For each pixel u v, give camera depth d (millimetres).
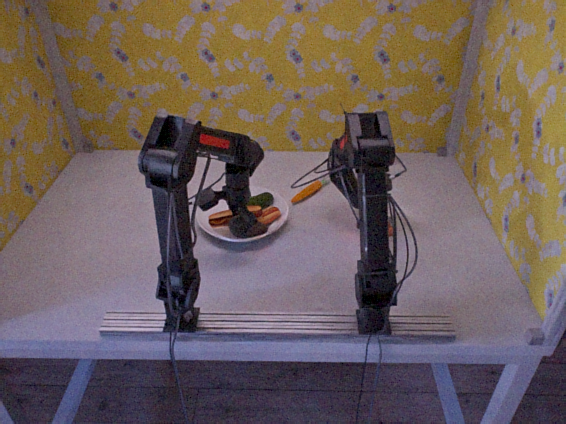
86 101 1621
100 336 1048
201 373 1947
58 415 1558
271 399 1854
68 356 1087
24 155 1383
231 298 1140
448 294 1154
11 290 1159
